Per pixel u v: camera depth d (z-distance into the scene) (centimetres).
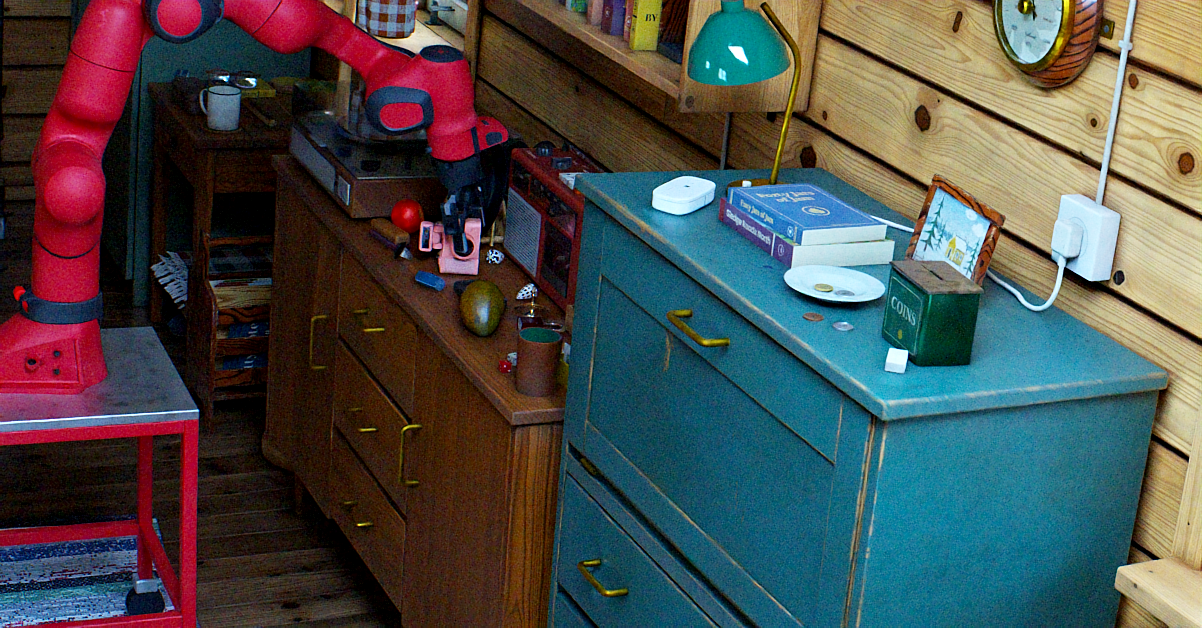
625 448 271.1
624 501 275.0
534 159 346.9
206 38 486.0
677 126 343.3
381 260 342.8
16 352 303.5
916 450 222.6
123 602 357.3
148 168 486.6
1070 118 257.1
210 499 404.6
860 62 296.2
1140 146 246.4
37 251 303.9
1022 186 265.7
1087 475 239.4
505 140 335.9
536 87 391.0
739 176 289.9
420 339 325.7
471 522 310.6
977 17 272.5
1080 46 251.7
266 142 446.5
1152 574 235.9
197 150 441.2
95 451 414.3
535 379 297.8
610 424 274.6
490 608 305.9
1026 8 255.0
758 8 297.4
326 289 366.0
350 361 356.1
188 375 445.4
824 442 228.4
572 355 284.0
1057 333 247.5
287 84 485.6
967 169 275.5
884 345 233.3
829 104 303.5
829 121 303.6
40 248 303.2
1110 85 250.6
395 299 331.4
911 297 229.2
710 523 252.2
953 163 278.1
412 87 323.0
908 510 224.5
